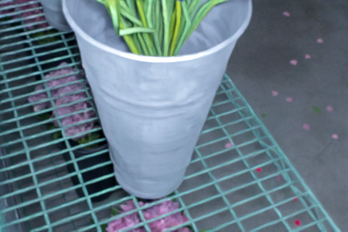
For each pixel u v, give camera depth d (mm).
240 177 1721
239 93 849
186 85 465
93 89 521
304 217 1627
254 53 2178
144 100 479
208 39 589
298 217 1626
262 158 1784
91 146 1303
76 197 1627
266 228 1591
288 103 1981
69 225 1557
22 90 1942
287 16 2380
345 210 1655
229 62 2128
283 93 2018
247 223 1599
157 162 599
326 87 2057
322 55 2197
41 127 1651
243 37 2250
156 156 584
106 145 1207
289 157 1794
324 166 1776
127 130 541
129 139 558
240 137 1845
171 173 642
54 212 1585
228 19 535
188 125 543
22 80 1980
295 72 2109
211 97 536
